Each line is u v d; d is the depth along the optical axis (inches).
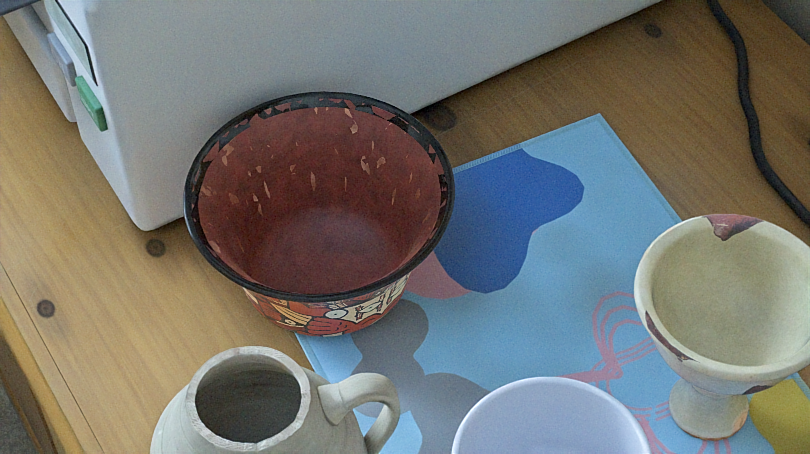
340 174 31.21
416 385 29.77
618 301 30.91
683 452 28.72
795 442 28.80
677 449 28.77
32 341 30.77
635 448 26.29
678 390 29.14
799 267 27.04
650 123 34.08
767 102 34.41
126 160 30.25
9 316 31.37
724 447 28.77
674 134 33.86
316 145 30.84
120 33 27.77
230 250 29.42
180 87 29.52
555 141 33.62
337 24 30.64
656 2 35.95
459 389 29.69
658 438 28.92
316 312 28.74
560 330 30.50
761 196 32.72
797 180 32.97
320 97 30.51
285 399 28.04
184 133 30.47
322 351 30.31
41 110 34.71
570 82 34.91
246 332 30.80
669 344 25.74
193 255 32.04
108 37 27.69
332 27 30.62
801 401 29.36
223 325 30.92
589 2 34.51
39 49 32.93
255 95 30.80
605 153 33.37
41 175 33.50
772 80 34.82
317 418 25.22
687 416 28.80
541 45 34.67
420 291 31.17
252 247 31.01
